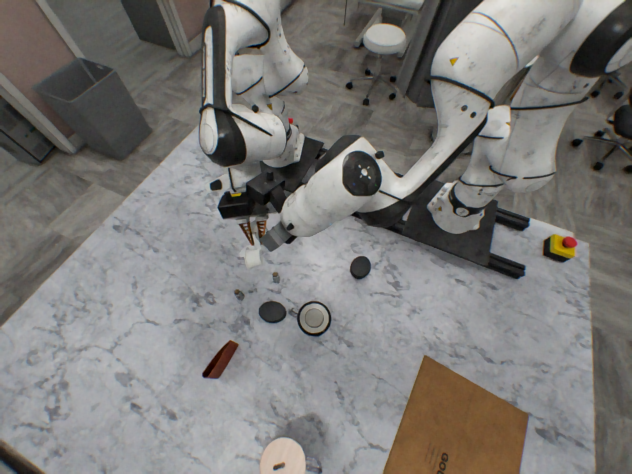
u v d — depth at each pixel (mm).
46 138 2131
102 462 684
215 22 440
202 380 774
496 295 896
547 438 713
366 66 2776
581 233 1844
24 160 2110
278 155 586
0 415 731
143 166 2114
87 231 1833
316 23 3192
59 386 764
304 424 725
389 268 941
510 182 652
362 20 3232
